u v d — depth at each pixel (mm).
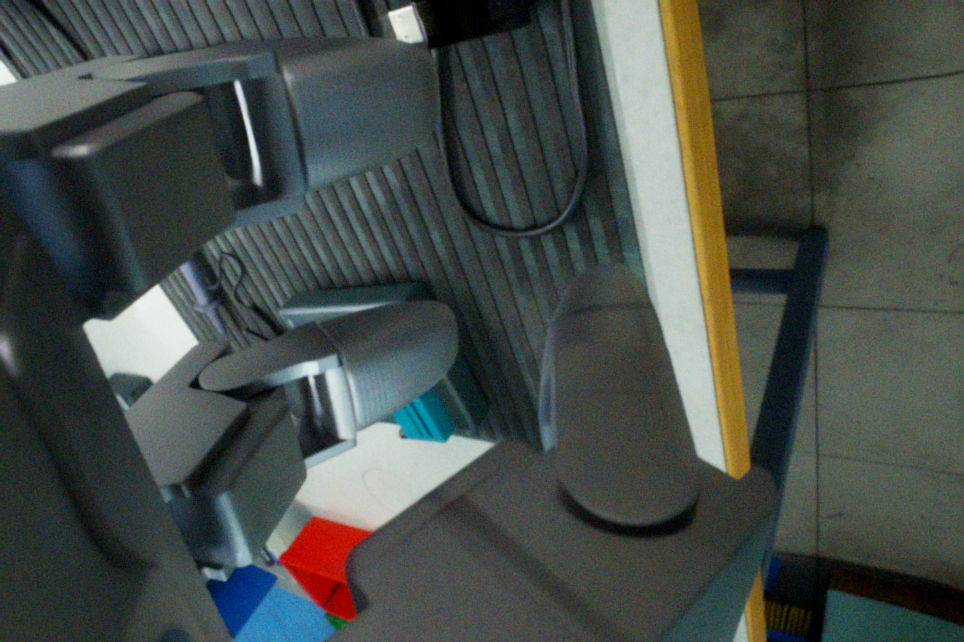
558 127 233
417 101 116
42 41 341
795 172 1031
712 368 277
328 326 138
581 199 248
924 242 1004
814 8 875
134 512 62
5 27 349
